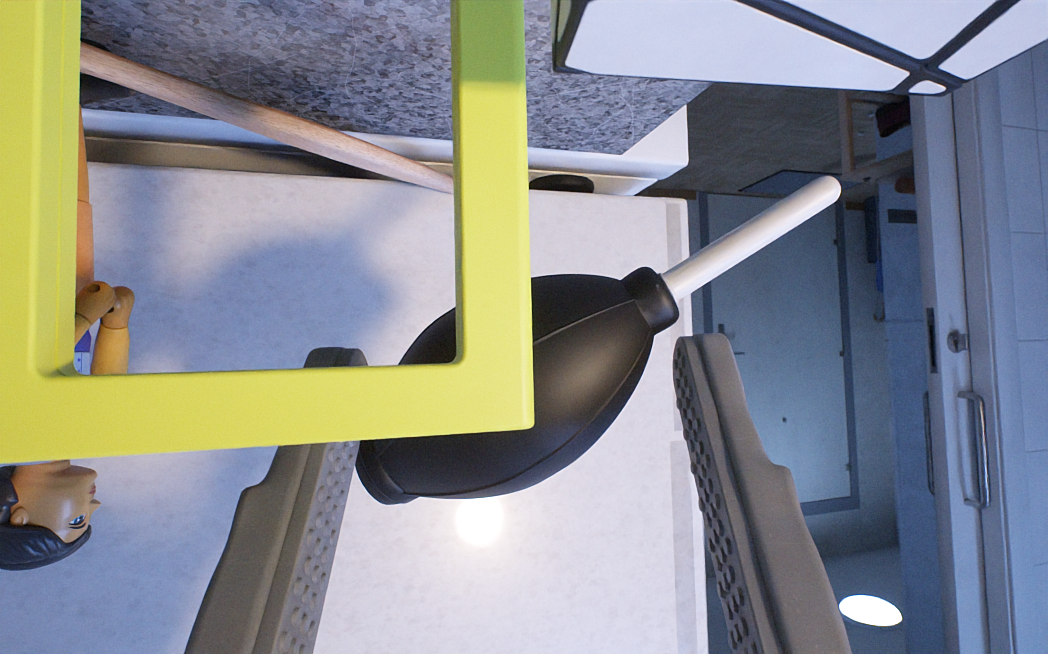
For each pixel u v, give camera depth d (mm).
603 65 69
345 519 250
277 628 91
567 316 120
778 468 107
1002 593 1241
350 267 257
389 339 260
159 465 230
